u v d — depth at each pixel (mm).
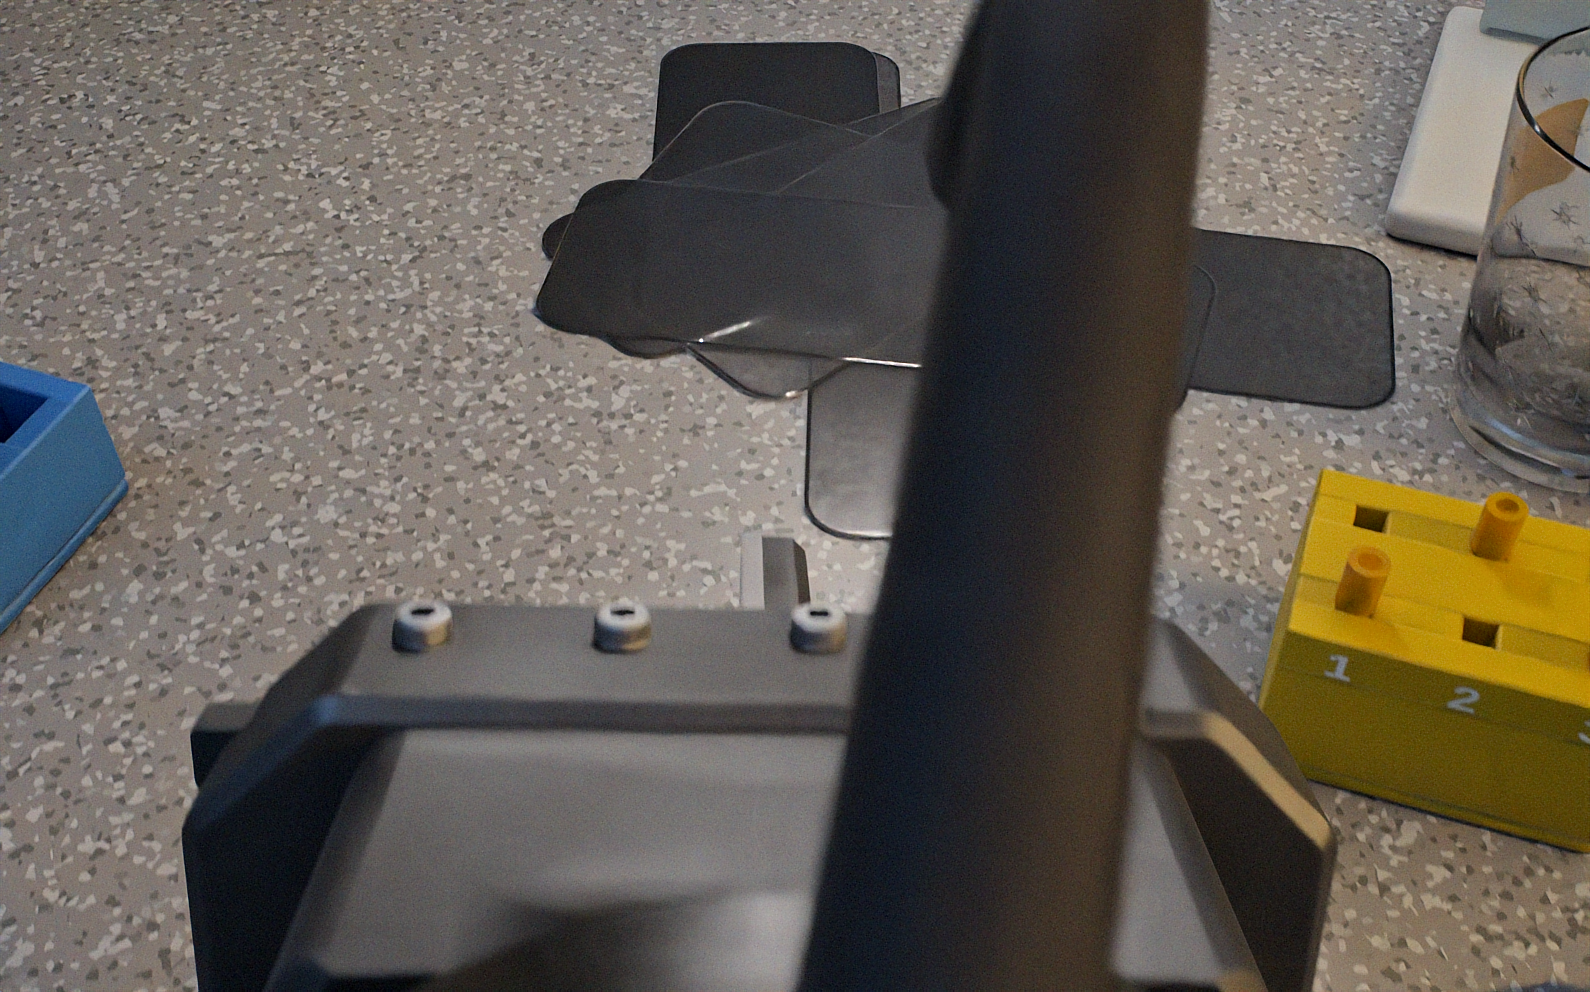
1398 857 364
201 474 440
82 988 343
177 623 406
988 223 50
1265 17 589
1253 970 146
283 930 183
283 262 498
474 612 194
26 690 393
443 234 507
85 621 407
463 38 579
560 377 465
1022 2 56
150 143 538
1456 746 353
